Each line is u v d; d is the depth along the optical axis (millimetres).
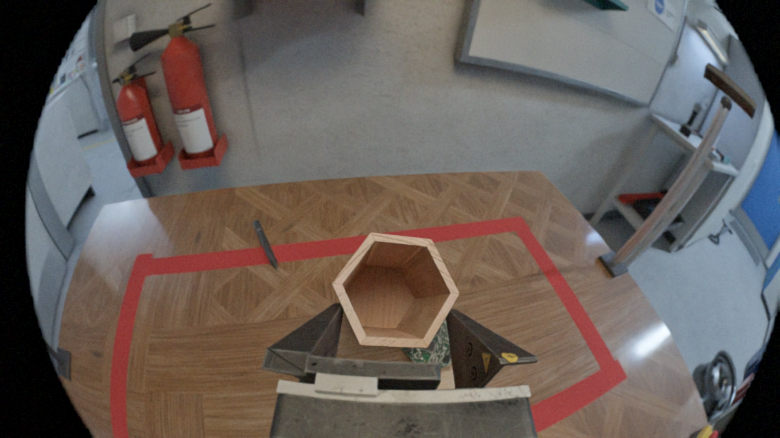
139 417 213
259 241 468
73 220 1122
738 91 196
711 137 283
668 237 1806
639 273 1500
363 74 799
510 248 538
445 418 87
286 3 586
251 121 807
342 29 683
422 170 1143
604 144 1289
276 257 449
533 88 965
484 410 90
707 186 1403
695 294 1409
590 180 1490
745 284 1556
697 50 876
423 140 1036
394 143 1015
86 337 250
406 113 936
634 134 1285
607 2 657
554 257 536
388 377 94
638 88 988
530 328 414
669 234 1796
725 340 1099
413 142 1032
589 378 353
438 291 223
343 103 853
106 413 184
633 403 316
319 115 862
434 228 551
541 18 714
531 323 421
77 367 202
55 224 802
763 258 1994
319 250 474
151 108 645
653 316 446
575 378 354
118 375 240
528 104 1016
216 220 486
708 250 1838
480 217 594
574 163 1343
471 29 713
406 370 97
